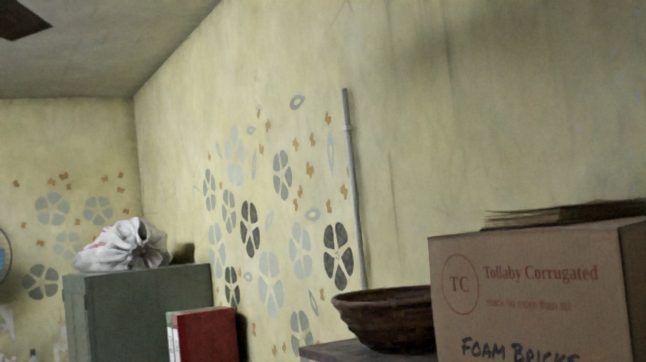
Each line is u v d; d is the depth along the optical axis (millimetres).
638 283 755
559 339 835
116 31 2850
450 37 1415
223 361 2529
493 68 1307
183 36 3015
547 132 1194
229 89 2593
